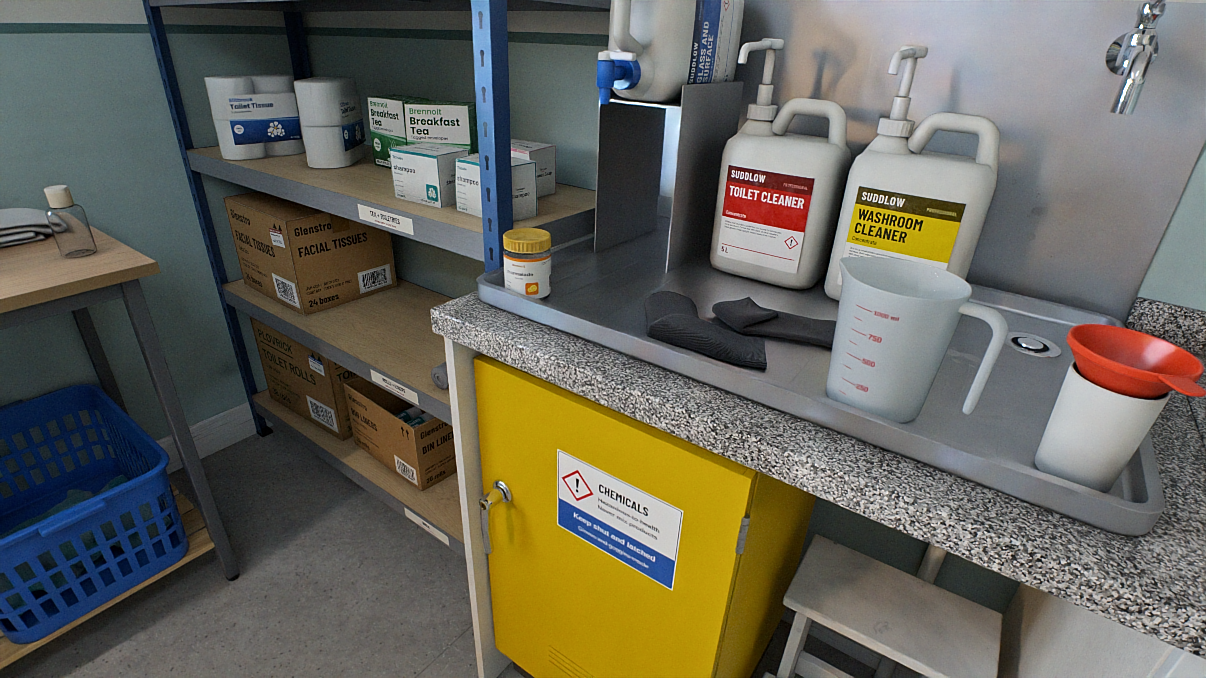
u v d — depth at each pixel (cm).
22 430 144.1
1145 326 82.8
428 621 140.1
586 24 119.7
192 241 169.7
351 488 180.0
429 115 128.2
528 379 85.7
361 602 143.9
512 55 133.3
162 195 160.0
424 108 127.6
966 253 78.4
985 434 60.3
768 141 88.4
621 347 73.2
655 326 74.9
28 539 108.3
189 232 168.3
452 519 149.9
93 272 104.6
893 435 56.7
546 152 121.7
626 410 68.2
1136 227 80.4
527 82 133.5
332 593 145.8
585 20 119.5
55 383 152.1
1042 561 46.7
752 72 103.7
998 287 93.2
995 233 90.8
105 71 141.7
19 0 125.3
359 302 169.7
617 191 106.1
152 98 151.4
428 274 181.1
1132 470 54.4
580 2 96.2
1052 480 49.9
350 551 158.1
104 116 144.3
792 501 94.9
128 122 148.7
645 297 89.2
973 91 86.0
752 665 116.5
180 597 142.3
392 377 133.8
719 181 95.8
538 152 119.8
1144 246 80.6
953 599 95.4
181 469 183.9
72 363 154.0
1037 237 87.8
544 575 101.0
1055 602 81.5
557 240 110.3
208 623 136.4
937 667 84.5
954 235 77.3
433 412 128.7
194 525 145.8
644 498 79.3
